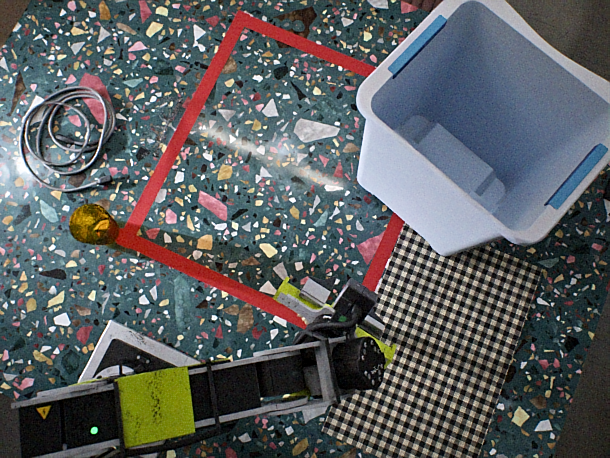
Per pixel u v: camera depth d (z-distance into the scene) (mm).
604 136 753
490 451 976
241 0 1150
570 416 1798
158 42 1129
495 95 900
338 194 1068
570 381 1002
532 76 811
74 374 995
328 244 1048
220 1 1149
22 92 1103
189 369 570
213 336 1011
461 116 1009
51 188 1059
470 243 860
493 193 1068
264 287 1030
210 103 1103
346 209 1062
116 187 1066
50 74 1112
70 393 533
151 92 1107
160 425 548
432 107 1054
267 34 1135
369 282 1034
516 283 1035
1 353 1001
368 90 747
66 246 1042
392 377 998
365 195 1068
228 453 971
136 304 1021
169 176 1072
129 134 1088
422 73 895
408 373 1000
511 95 873
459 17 810
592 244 1054
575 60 2054
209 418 567
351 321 623
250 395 584
